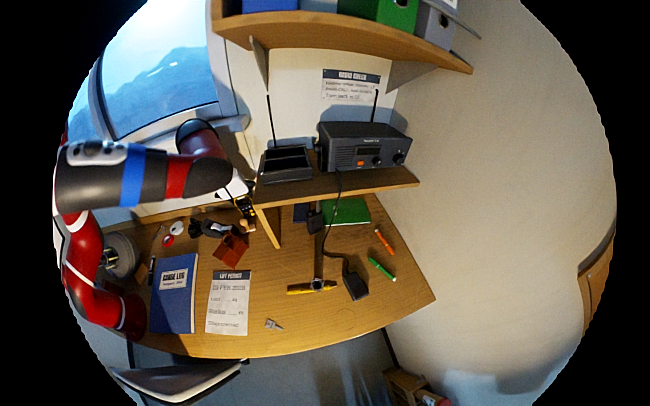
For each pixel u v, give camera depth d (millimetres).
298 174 390
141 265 364
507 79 134
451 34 141
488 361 190
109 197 74
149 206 465
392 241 581
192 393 124
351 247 554
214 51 217
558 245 106
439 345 388
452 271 365
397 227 624
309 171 393
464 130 272
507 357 142
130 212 429
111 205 82
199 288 386
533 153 141
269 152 451
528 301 147
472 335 269
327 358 750
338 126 384
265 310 382
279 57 294
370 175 451
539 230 146
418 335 514
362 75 379
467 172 293
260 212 362
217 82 283
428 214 444
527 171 160
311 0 185
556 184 108
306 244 549
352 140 333
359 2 136
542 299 117
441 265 407
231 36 123
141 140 278
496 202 234
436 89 303
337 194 390
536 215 152
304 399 542
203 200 565
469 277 308
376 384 626
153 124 271
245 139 446
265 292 419
